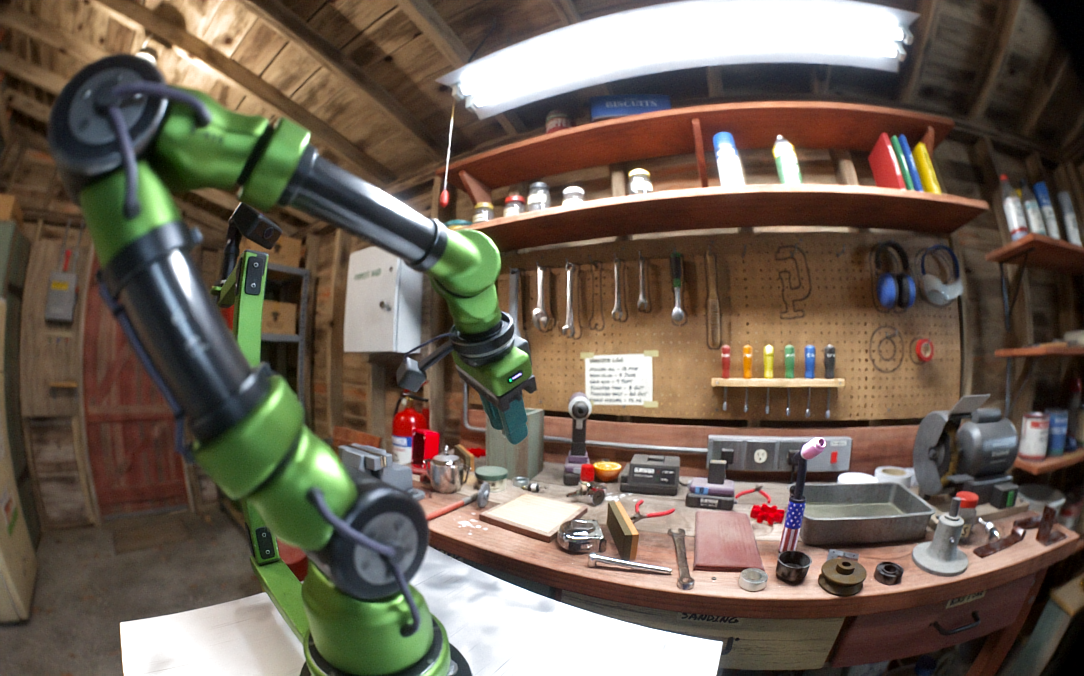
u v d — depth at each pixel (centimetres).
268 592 27.4
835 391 71.8
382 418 169.4
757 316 84.2
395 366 168.6
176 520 159.7
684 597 39.7
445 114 127.8
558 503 74.4
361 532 19.0
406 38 88.5
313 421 209.6
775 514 55.6
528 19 81.1
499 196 141.6
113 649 40.2
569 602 51.5
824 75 62.0
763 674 52.4
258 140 14.8
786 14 38.1
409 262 28.3
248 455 14.3
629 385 102.2
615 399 104.1
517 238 112.8
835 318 72.2
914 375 57.8
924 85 42.4
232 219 49.0
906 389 59.2
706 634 39.7
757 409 83.4
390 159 159.1
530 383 37.8
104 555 86.3
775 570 39.6
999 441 23.7
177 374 12.4
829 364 69.7
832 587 29.7
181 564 118.6
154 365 12.7
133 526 128.2
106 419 128.9
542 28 84.3
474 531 62.9
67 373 99.2
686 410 93.6
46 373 83.3
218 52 72.9
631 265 102.7
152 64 7.2
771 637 34.2
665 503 74.3
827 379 69.3
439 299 148.8
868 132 55.6
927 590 19.2
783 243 79.8
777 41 44.8
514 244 119.0
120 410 140.1
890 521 34.3
